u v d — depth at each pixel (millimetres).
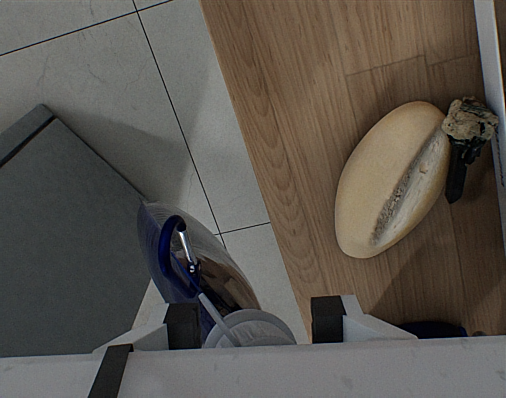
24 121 1288
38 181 1200
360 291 535
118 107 1386
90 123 1412
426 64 432
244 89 454
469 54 426
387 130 424
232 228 1515
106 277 1179
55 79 1367
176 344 170
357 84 444
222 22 432
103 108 1390
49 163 1264
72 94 1381
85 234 1211
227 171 1439
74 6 1283
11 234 1053
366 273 525
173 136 1408
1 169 1137
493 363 121
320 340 169
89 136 1429
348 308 171
